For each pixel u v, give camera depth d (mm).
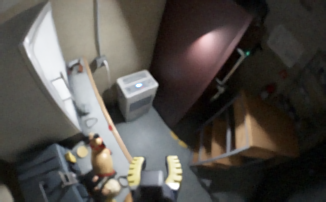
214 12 575
